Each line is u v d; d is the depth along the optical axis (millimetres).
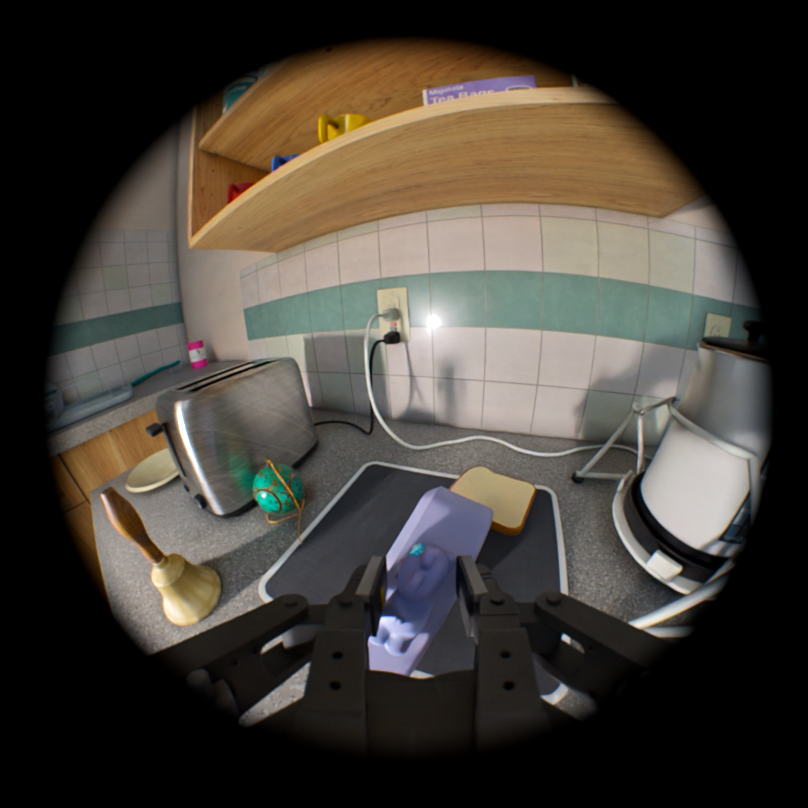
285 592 193
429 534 123
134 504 267
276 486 274
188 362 952
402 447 473
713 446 111
